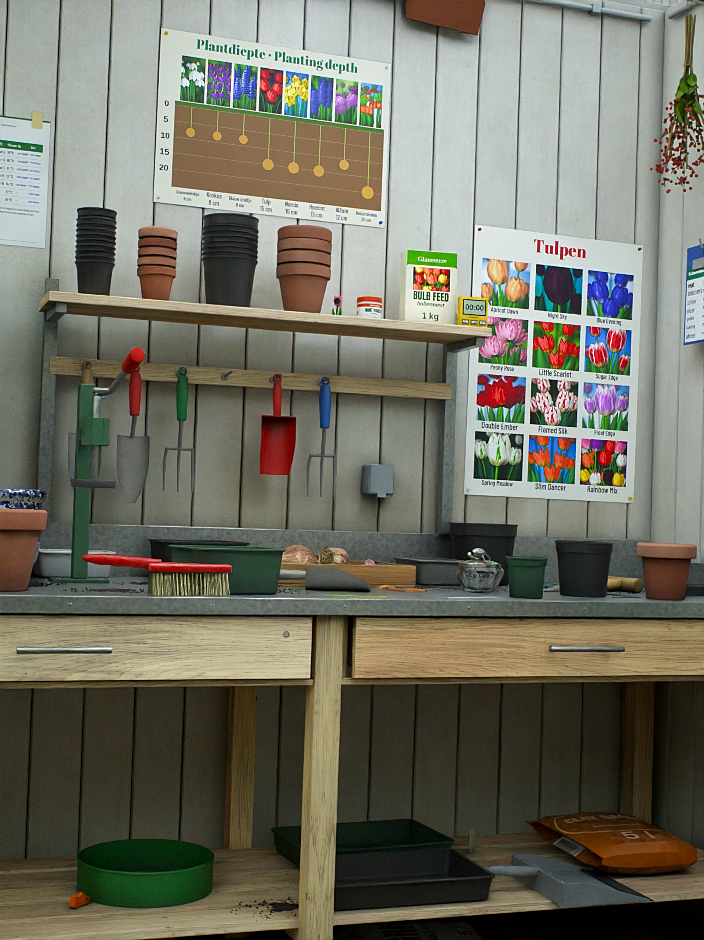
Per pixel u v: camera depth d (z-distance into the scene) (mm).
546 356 3605
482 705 3528
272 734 3338
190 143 3294
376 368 3446
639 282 3703
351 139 3433
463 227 3533
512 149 3585
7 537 2503
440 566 3240
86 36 3217
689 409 3548
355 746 3409
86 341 3204
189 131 3294
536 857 3060
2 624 2441
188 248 3290
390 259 3464
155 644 2532
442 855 3040
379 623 2681
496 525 3302
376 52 3462
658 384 3693
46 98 3183
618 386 3676
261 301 3348
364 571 3066
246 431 3330
